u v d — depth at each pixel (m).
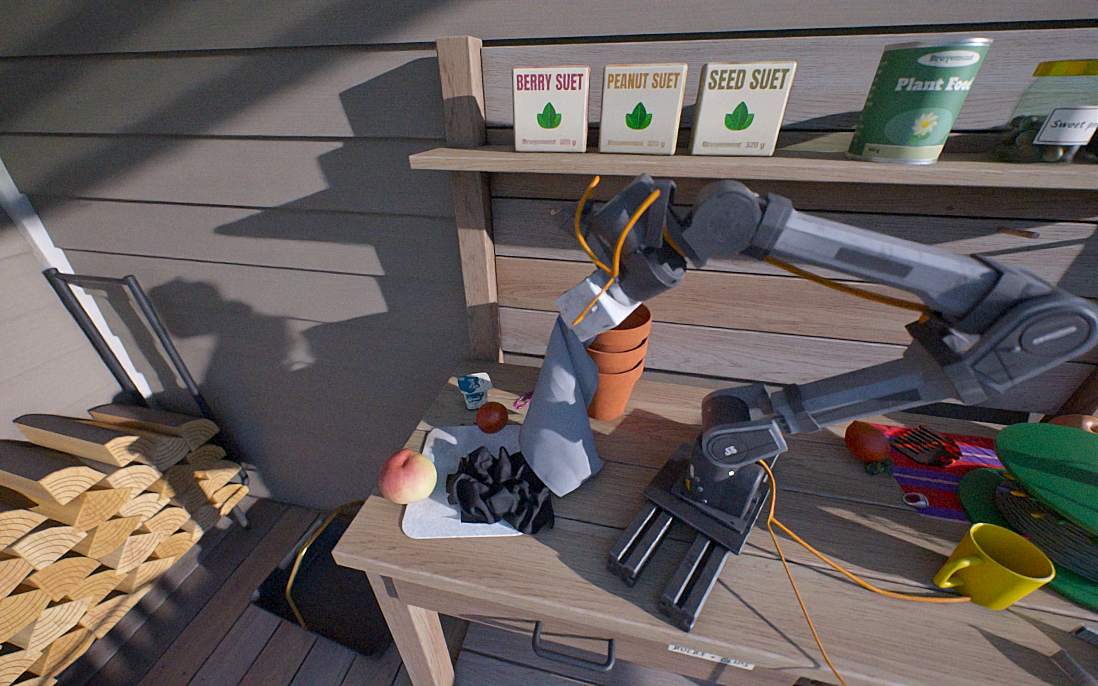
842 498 0.630
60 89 0.924
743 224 0.369
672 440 0.735
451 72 0.666
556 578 0.527
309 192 0.916
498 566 0.541
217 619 1.302
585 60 0.652
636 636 0.497
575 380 0.613
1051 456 0.556
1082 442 0.577
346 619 1.277
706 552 0.521
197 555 1.483
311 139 0.859
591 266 0.829
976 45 0.455
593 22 0.647
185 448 1.275
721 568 0.522
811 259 0.376
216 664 1.198
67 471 1.007
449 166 0.620
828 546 0.562
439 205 0.862
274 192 0.935
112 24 0.819
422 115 0.778
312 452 1.447
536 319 0.923
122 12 0.804
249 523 1.571
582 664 0.512
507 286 0.896
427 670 0.772
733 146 0.580
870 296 0.420
